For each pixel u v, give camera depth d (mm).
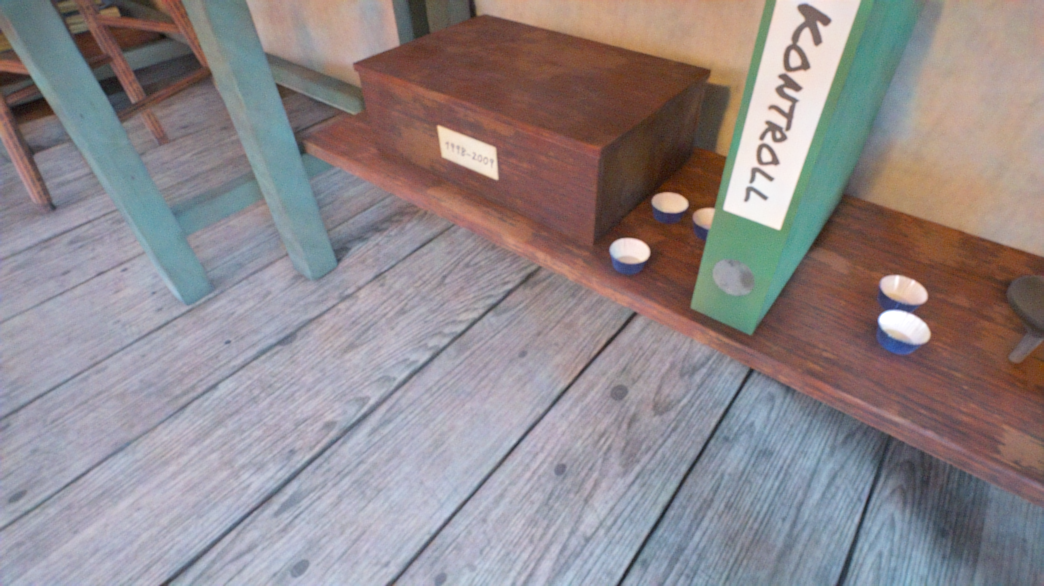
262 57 689
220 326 829
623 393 738
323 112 1355
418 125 673
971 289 556
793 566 577
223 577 569
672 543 594
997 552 586
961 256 595
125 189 722
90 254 954
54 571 573
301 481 647
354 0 1115
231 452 674
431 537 604
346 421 706
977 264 585
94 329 824
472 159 646
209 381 753
